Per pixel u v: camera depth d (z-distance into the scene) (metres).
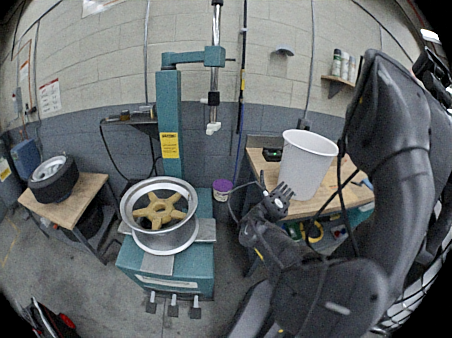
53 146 1.085
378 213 0.084
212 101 0.725
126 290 0.812
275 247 0.237
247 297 0.650
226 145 1.159
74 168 0.900
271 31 0.770
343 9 0.567
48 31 0.502
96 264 0.934
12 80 0.557
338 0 0.529
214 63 0.619
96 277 0.819
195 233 0.709
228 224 1.567
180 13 0.704
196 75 0.918
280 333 0.396
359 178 0.787
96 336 0.309
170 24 0.739
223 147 1.166
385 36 0.556
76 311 0.425
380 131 0.095
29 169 0.909
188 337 0.551
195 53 0.633
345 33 0.689
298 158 0.570
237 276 1.049
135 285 0.876
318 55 0.825
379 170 0.097
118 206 1.463
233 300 0.853
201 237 0.715
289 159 0.616
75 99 0.905
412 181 0.052
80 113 0.968
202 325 0.655
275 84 0.949
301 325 0.070
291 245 0.214
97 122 1.021
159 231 0.510
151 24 0.724
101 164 1.207
